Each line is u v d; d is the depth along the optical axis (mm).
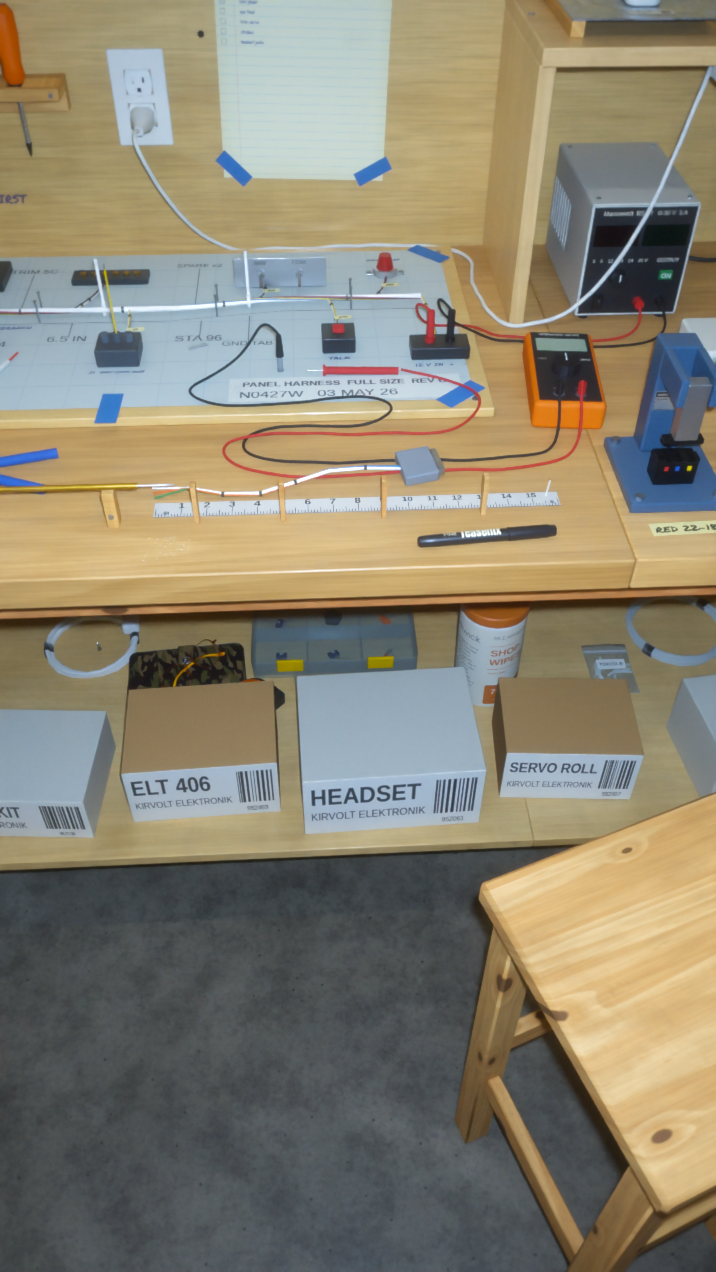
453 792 1431
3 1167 1399
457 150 1350
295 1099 1467
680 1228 1092
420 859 1755
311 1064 1503
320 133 1324
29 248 1412
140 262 1366
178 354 1193
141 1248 1330
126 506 1006
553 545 968
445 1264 1320
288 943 1641
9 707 1645
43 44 1233
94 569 938
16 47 1196
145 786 1428
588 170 1250
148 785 1427
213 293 1303
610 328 1271
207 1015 1555
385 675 1525
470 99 1306
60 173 1342
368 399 1126
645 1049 883
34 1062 1502
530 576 961
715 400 944
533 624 1791
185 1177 1392
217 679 1658
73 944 1637
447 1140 1428
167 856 1448
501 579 961
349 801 1425
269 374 1162
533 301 1321
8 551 956
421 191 1386
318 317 1260
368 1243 1336
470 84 1293
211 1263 1319
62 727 1500
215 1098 1467
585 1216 1361
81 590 940
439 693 1500
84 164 1336
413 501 1014
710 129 1350
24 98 1219
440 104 1308
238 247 1428
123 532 977
